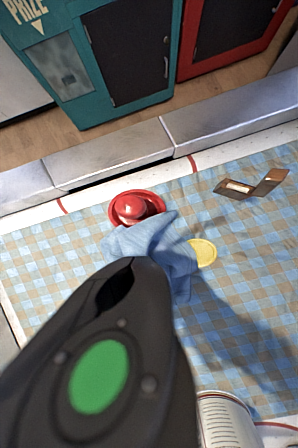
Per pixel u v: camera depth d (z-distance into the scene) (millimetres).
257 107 175
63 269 229
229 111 177
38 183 198
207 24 712
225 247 208
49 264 231
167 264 172
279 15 761
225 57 891
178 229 215
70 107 827
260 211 205
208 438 164
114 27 569
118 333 54
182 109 182
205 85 967
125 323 57
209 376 208
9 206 211
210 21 704
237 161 209
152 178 220
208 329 209
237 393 204
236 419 177
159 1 538
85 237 227
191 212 213
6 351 218
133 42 630
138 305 67
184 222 214
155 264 112
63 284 229
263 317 203
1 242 239
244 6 687
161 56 711
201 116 180
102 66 682
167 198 217
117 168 194
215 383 207
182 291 205
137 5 532
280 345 200
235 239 207
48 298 231
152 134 185
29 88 863
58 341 52
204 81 968
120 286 108
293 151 202
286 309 200
